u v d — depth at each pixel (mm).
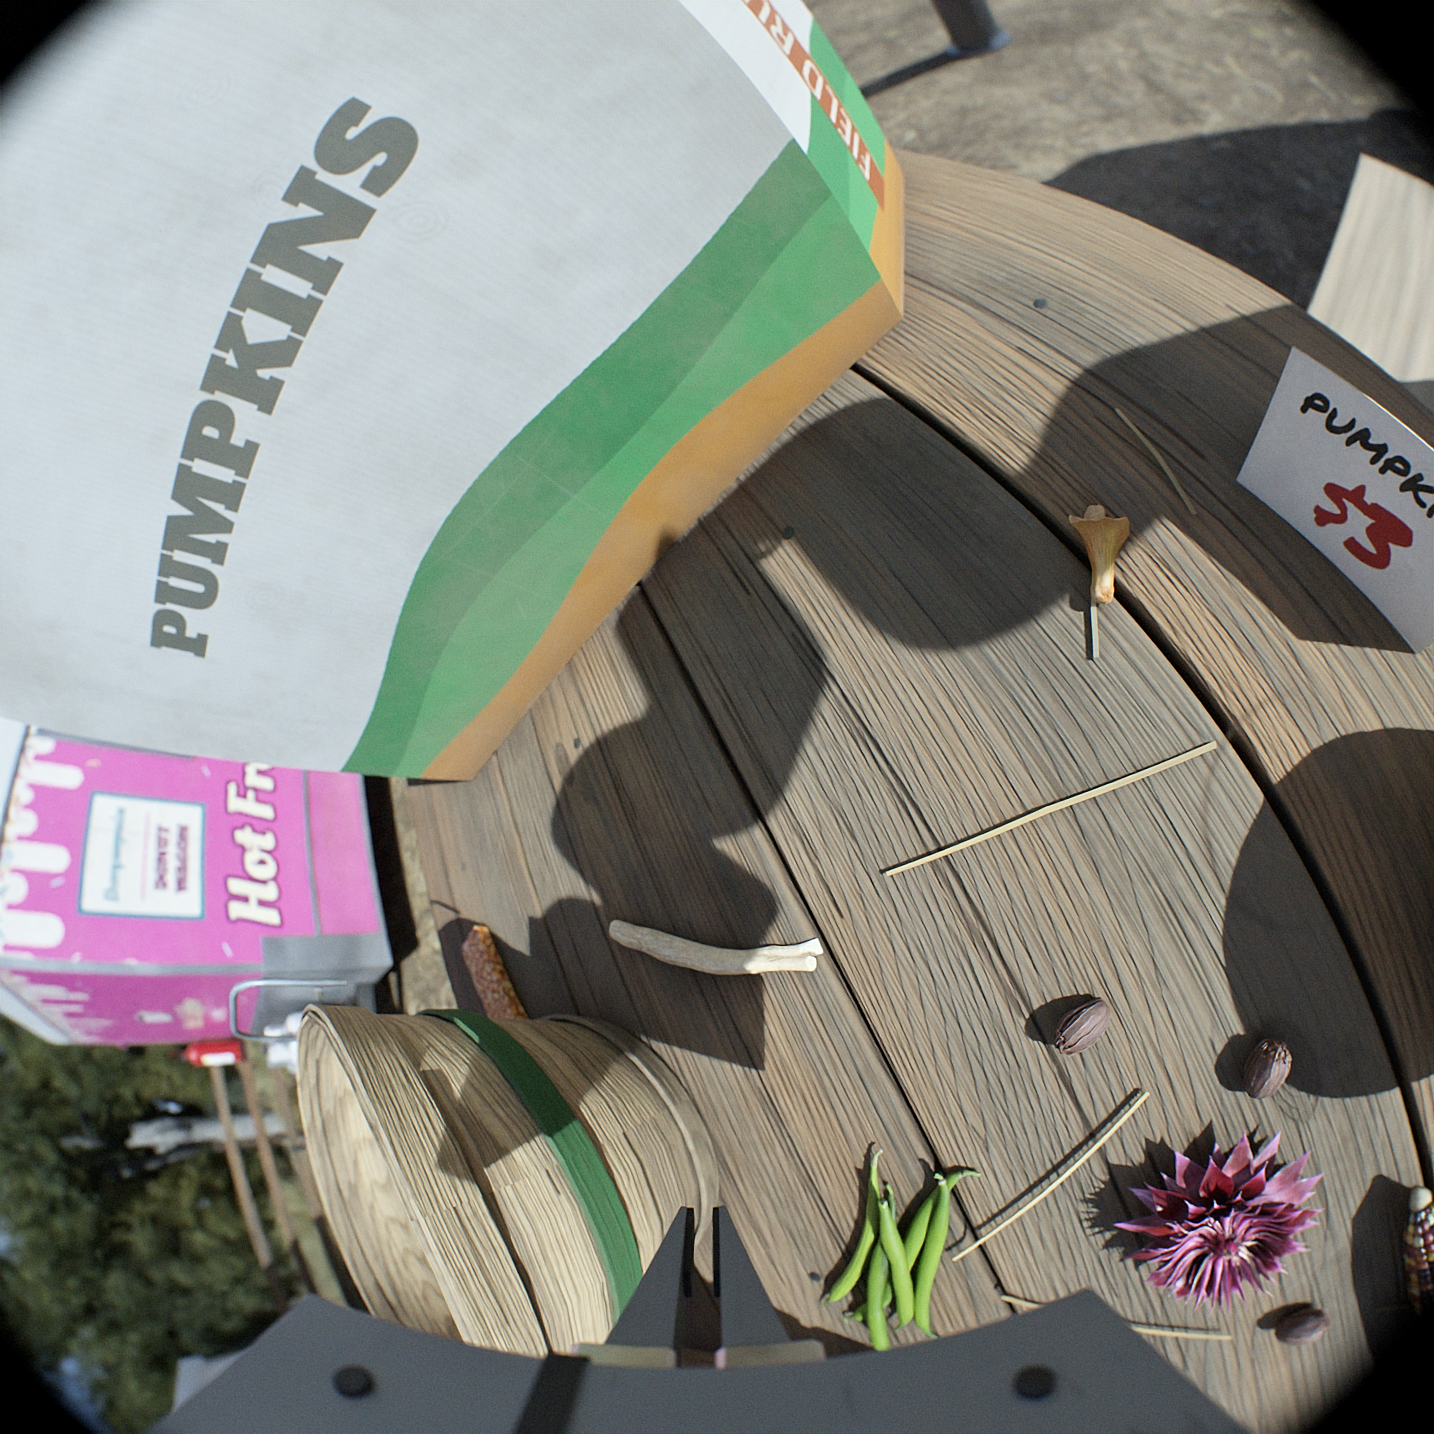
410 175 122
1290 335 121
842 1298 189
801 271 220
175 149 65
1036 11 825
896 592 253
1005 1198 162
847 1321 180
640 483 303
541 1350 110
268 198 101
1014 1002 187
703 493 330
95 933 1130
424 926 2451
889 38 1353
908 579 250
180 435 151
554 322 201
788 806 275
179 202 81
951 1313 153
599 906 351
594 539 324
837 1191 212
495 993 398
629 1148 216
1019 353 218
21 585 137
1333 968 102
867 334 267
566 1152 185
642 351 232
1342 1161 70
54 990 1009
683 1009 295
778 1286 213
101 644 191
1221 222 616
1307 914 115
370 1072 166
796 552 294
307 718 322
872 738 251
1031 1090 172
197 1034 2022
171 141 61
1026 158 966
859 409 278
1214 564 156
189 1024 1833
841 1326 183
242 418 163
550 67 105
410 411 205
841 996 238
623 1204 187
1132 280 174
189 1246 3858
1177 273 156
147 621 202
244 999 1802
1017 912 195
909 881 228
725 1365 52
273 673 279
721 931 288
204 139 69
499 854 440
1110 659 185
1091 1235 131
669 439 284
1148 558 176
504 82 104
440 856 515
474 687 384
